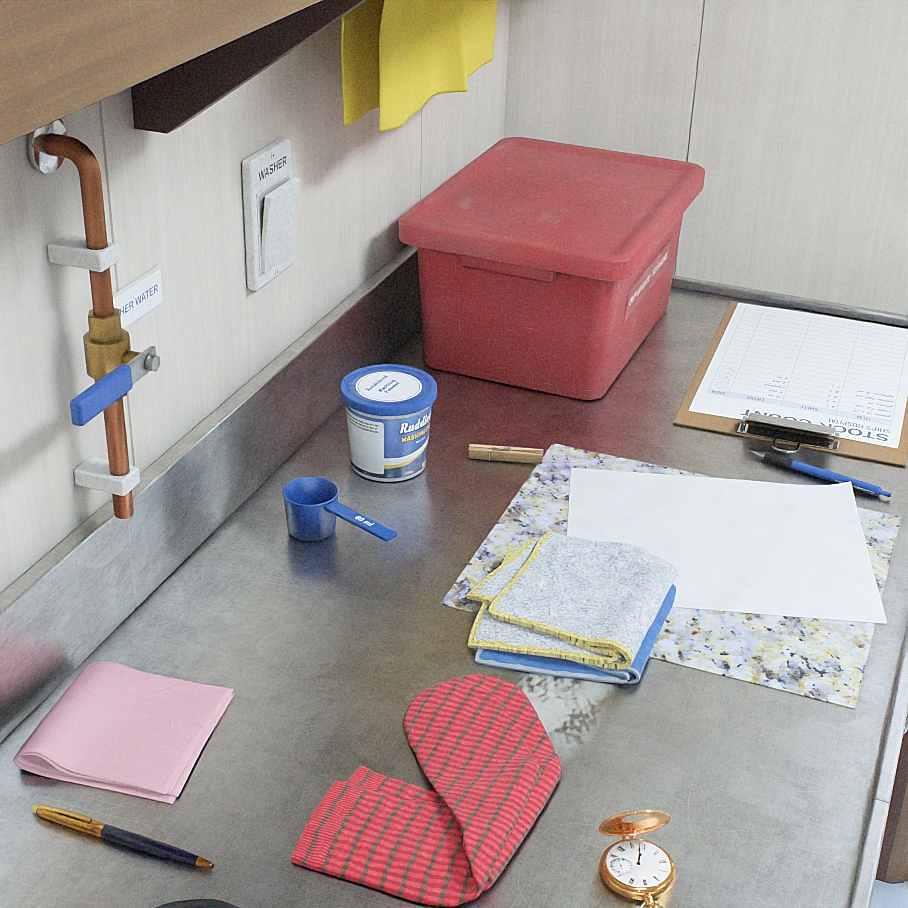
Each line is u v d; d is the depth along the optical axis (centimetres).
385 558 125.9
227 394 131.0
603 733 106.8
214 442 125.3
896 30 165.0
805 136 174.2
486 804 97.2
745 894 93.5
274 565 124.6
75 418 96.9
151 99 106.4
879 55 166.9
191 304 121.6
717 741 106.3
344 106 130.1
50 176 99.9
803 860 96.3
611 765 103.8
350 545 127.6
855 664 114.5
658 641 116.5
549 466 140.2
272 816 98.5
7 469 102.1
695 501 135.2
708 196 182.0
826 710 109.7
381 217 155.9
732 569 125.6
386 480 136.9
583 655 112.0
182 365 122.3
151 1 51.7
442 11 136.2
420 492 135.6
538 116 185.5
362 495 134.9
